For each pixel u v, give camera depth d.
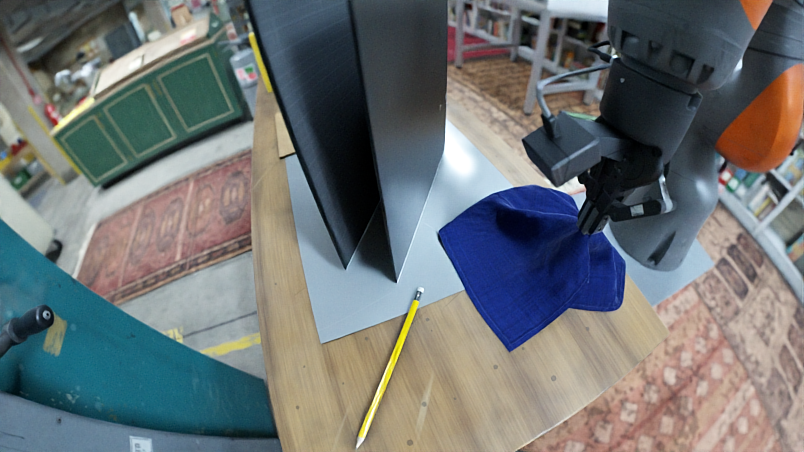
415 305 0.313
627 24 0.115
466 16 3.361
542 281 0.294
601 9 1.321
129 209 1.724
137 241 1.491
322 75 0.212
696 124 0.318
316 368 0.284
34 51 3.473
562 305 0.280
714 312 0.887
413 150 0.284
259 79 0.858
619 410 0.762
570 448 0.722
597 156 0.165
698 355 0.797
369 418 0.244
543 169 0.184
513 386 0.255
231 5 2.211
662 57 0.107
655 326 0.265
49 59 4.078
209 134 2.218
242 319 1.130
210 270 1.303
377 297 0.330
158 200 1.730
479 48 2.454
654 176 0.164
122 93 1.511
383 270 0.352
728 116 0.241
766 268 0.935
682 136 0.141
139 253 1.422
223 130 2.244
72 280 0.307
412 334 0.301
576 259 0.269
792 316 0.711
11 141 2.942
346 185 0.306
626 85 0.145
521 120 1.894
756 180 1.017
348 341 0.301
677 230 0.417
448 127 0.535
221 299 1.196
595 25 1.933
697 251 0.495
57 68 4.456
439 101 0.364
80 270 1.384
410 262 0.356
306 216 0.419
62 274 0.287
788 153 0.179
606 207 0.223
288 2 0.147
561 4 1.261
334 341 0.302
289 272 0.362
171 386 0.474
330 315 0.320
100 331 0.339
